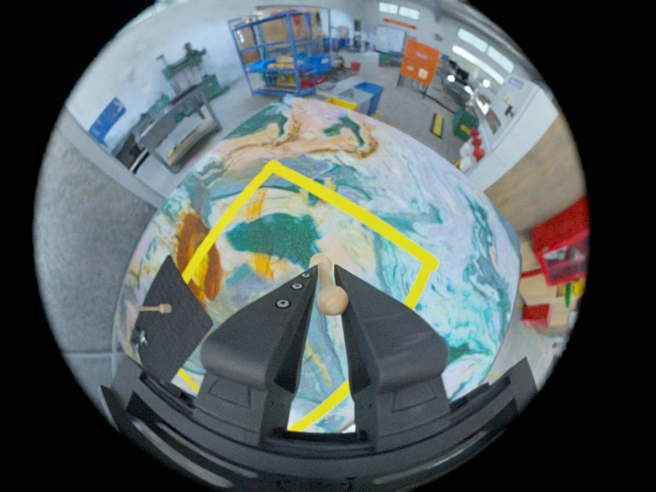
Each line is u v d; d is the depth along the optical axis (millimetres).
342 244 278
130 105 1031
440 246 262
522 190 368
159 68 975
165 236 310
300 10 829
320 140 366
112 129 951
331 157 344
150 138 1019
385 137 365
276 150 363
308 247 280
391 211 293
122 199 232
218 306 252
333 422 157
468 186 305
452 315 213
